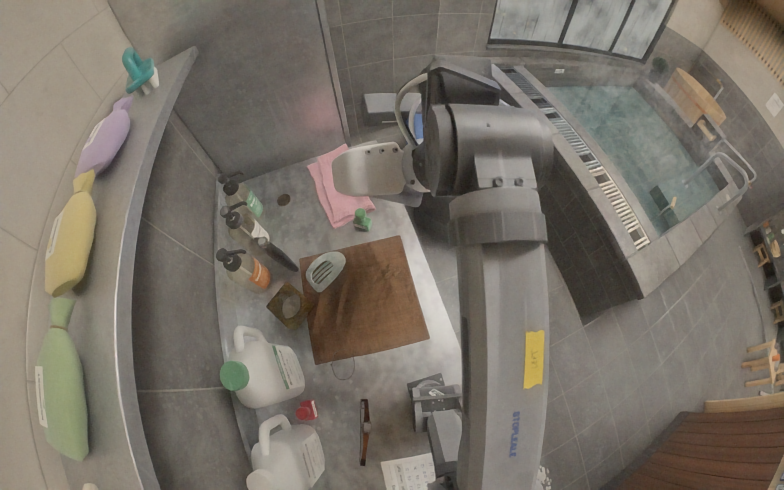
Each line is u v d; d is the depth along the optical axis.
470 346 0.132
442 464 0.232
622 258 0.967
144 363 0.273
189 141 0.564
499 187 0.127
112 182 0.194
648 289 0.876
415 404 0.373
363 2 1.065
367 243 0.670
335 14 1.089
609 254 1.058
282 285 0.632
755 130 1.048
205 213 0.600
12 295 0.083
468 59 0.171
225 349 0.501
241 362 0.368
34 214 0.126
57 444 0.056
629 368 1.206
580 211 1.192
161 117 0.240
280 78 0.556
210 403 0.389
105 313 0.136
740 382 0.901
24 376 0.072
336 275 0.611
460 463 0.140
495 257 0.130
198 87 0.477
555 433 1.111
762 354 0.906
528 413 0.118
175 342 0.364
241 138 0.670
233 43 0.425
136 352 0.265
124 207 0.177
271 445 0.349
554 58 1.659
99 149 0.175
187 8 0.301
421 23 1.264
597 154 1.220
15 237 0.095
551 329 1.358
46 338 0.091
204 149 0.644
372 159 0.268
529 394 0.120
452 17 1.256
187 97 0.483
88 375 0.113
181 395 0.324
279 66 0.526
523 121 0.130
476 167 0.130
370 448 0.478
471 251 0.135
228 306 0.573
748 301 1.206
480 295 0.130
